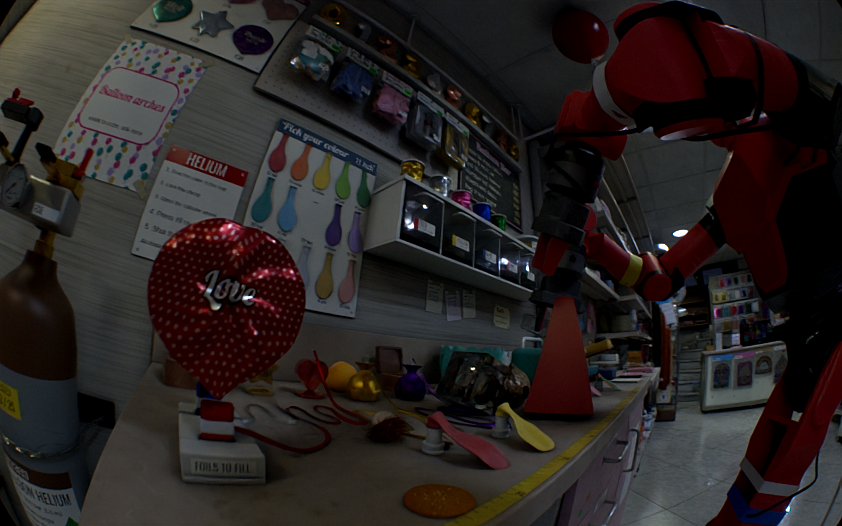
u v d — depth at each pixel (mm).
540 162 1736
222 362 174
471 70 1471
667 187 2209
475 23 1162
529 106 1693
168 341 150
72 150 283
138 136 413
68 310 216
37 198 123
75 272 301
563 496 304
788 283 208
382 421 299
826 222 135
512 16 1086
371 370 758
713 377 2623
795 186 175
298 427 298
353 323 769
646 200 2509
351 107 838
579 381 422
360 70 797
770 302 271
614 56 202
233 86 588
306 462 205
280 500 134
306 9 756
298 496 146
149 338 413
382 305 845
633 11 159
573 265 586
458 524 134
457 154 1063
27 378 98
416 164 859
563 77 1407
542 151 1737
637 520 919
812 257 158
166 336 149
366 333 767
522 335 1380
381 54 933
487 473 220
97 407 282
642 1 770
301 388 547
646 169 2047
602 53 940
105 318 346
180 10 426
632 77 195
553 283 600
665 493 1094
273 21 659
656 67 170
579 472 242
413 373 614
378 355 721
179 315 157
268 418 304
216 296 178
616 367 1746
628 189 2012
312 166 735
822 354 131
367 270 827
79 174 183
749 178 254
